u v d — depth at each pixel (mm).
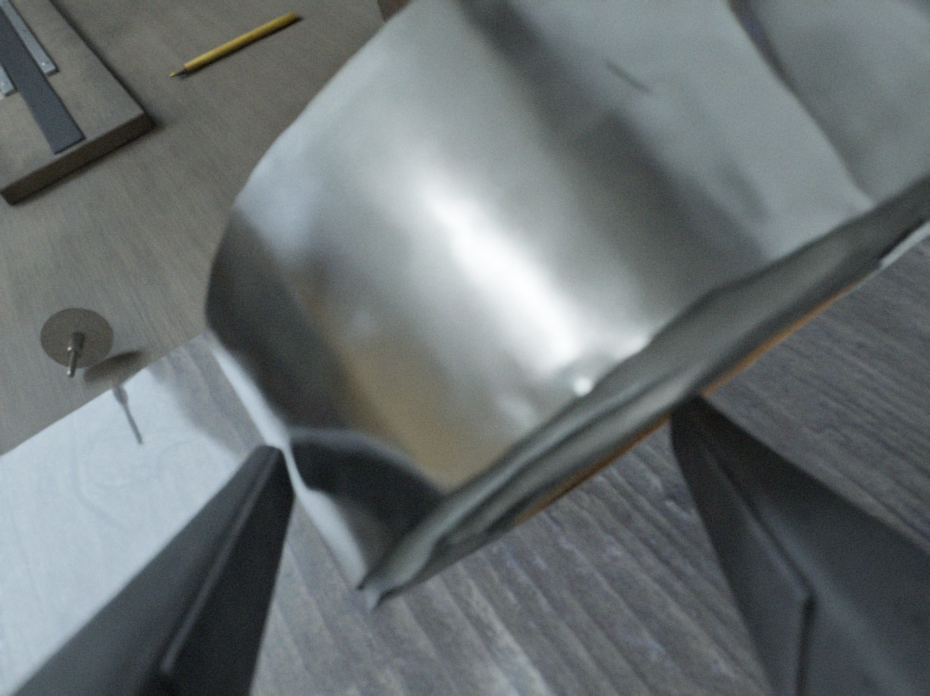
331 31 613
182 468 340
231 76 601
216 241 454
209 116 565
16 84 655
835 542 77
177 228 474
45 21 751
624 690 236
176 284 435
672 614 248
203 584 88
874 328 302
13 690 74
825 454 272
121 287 446
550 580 265
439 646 259
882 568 73
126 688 72
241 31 656
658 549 263
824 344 302
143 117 564
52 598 310
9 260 496
